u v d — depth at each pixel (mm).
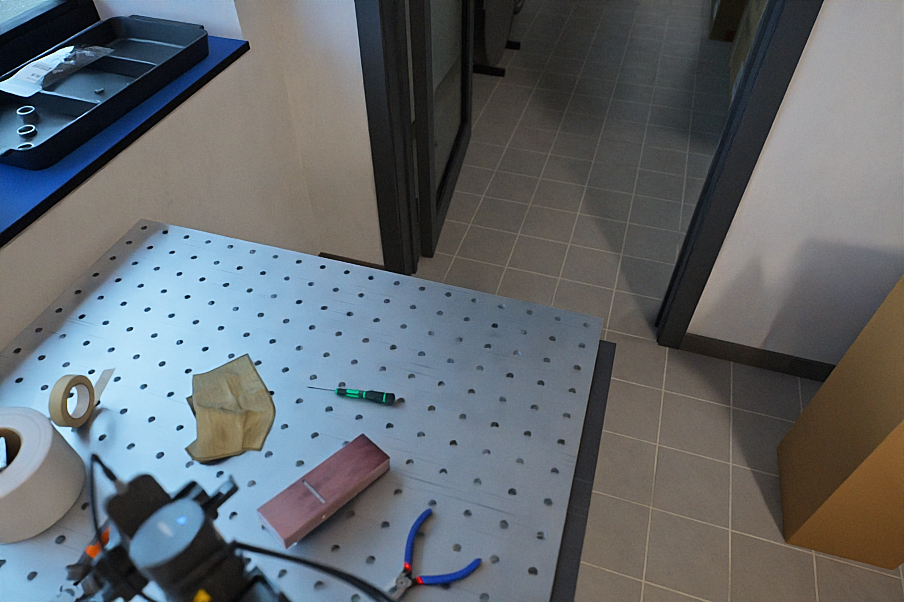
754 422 1879
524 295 2266
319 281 1188
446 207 2559
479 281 2319
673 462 1788
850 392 1430
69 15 1605
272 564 815
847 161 1483
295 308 1139
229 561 505
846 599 1523
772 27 1335
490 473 903
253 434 951
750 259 1758
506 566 810
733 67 3386
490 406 985
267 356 1060
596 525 1660
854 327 1808
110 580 579
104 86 1421
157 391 1011
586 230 2521
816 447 1550
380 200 2030
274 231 1965
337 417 973
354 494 866
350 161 1970
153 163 1392
